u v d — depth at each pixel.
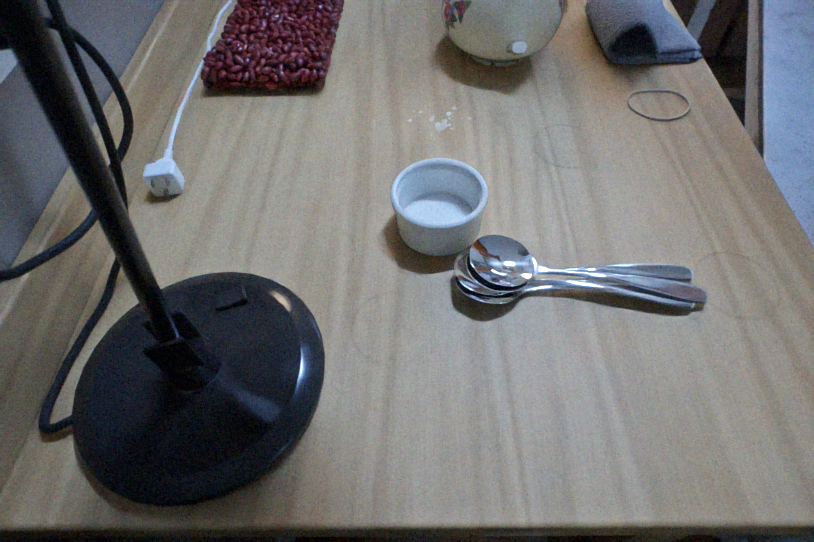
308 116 0.506
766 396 0.325
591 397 0.329
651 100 0.505
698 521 0.285
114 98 0.434
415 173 0.408
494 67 0.546
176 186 0.441
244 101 0.524
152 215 0.434
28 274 0.327
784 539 0.746
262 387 0.317
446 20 0.517
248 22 0.581
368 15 0.618
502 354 0.349
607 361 0.343
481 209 0.374
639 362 0.342
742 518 0.285
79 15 0.405
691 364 0.340
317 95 0.526
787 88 0.588
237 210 0.435
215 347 0.326
